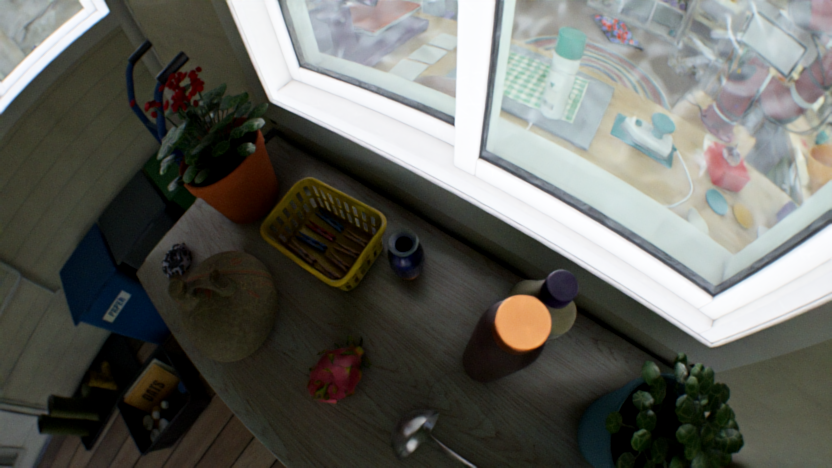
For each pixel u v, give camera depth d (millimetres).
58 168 848
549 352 518
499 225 521
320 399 408
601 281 456
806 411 285
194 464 1085
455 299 573
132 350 1344
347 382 450
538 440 450
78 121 854
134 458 1057
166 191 1108
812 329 212
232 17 482
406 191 627
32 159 720
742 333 317
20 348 827
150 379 1144
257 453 1137
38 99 651
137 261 1060
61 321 1052
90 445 1025
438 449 450
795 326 232
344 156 673
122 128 1068
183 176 483
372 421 479
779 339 262
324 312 571
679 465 223
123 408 1039
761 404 372
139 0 684
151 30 831
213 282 414
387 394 501
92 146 964
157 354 1175
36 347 921
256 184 596
